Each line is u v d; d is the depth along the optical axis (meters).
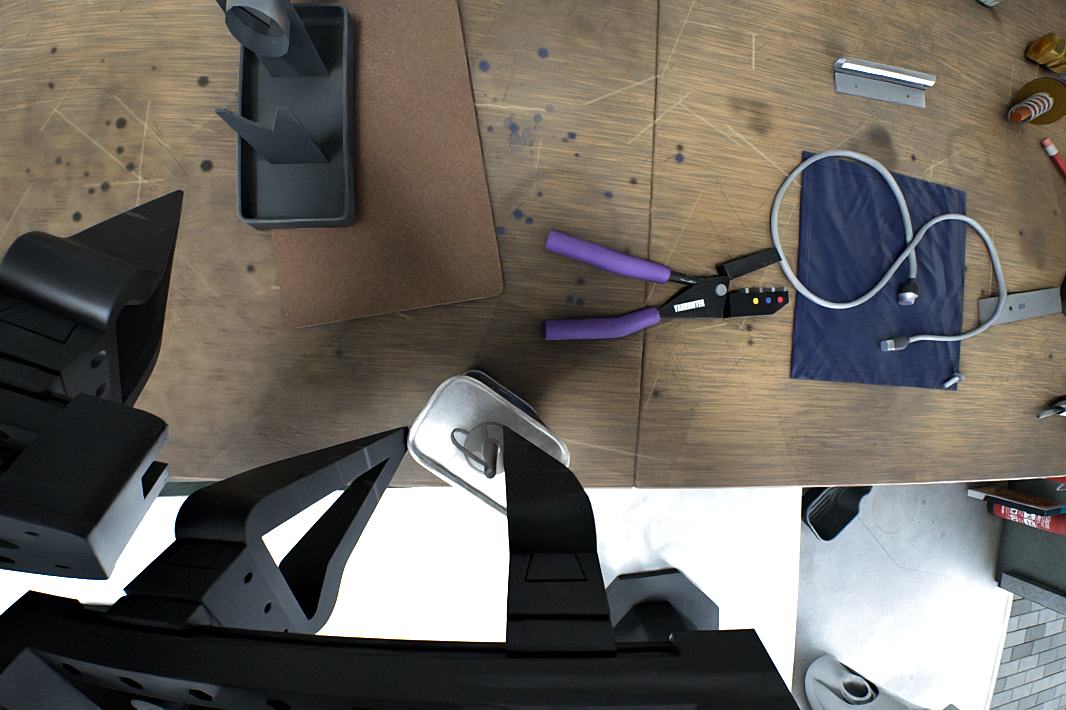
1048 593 1.266
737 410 0.276
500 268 0.244
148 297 0.072
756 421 0.278
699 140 0.266
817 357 0.283
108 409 0.055
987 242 0.306
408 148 0.233
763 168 0.274
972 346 0.309
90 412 0.053
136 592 0.054
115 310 0.060
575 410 0.258
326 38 0.219
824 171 0.280
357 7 0.225
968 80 0.304
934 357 0.301
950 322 0.303
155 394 0.218
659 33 0.261
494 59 0.243
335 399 0.235
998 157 0.310
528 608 0.055
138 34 0.208
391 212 0.233
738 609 0.418
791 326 0.281
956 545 1.441
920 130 0.296
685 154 0.265
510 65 0.245
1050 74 0.322
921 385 0.300
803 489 1.316
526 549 0.065
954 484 1.427
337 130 0.222
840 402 0.289
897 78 0.289
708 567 0.410
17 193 0.200
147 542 0.325
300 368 0.231
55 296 0.054
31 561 0.051
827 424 0.288
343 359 0.235
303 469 0.087
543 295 0.252
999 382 0.316
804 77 0.278
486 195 0.241
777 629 0.427
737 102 0.270
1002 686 1.532
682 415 0.269
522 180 0.248
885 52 0.289
